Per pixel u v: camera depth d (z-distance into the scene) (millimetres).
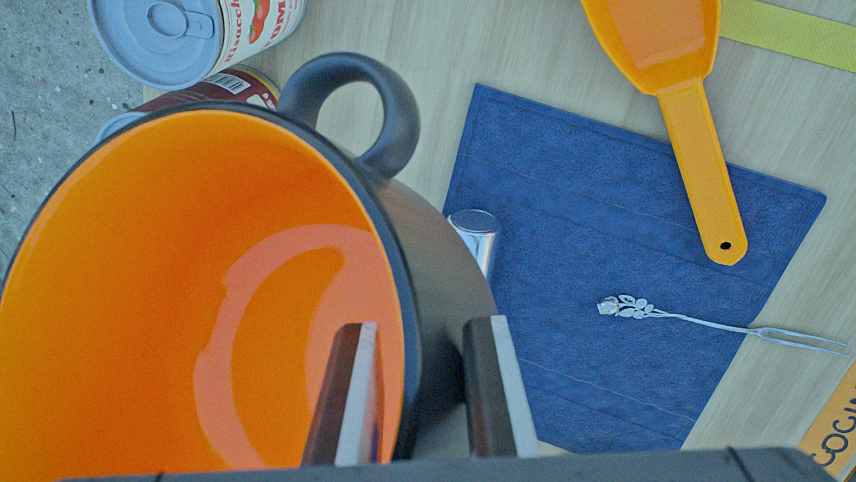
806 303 457
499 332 141
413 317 132
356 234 219
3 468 171
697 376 497
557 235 475
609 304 479
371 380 130
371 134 481
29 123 1463
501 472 84
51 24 1343
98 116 1412
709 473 82
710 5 375
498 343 136
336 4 446
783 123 411
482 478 83
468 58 440
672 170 435
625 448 542
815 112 404
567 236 473
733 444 520
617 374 513
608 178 448
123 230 195
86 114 1417
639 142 433
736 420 510
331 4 447
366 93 468
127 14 366
